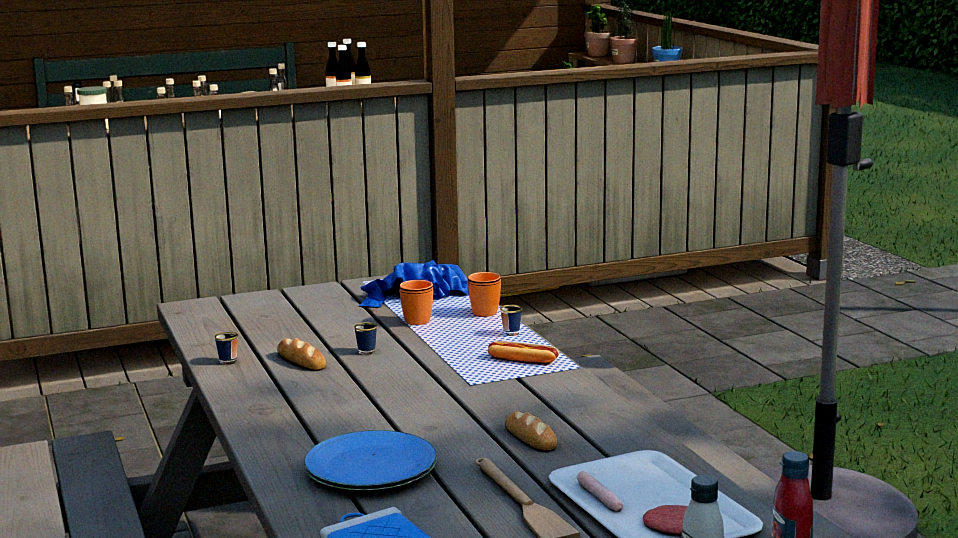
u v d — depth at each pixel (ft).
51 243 15.152
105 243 15.370
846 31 10.613
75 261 15.300
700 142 17.845
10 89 21.904
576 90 17.012
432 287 9.822
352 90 15.831
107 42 22.259
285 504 7.110
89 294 15.454
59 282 15.297
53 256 15.197
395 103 16.939
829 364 11.505
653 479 7.284
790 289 18.674
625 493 7.128
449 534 6.755
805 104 18.283
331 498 7.168
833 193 11.109
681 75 17.483
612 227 17.698
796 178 18.541
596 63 23.175
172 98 15.362
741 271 19.524
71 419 14.627
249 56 23.021
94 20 22.095
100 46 22.235
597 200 17.514
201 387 8.753
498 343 9.130
